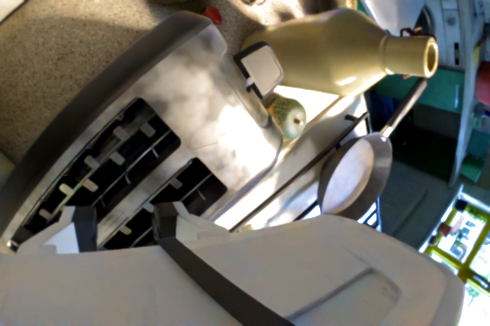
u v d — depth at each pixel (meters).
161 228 0.096
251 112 0.150
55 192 0.184
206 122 0.132
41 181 0.099
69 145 0.101
